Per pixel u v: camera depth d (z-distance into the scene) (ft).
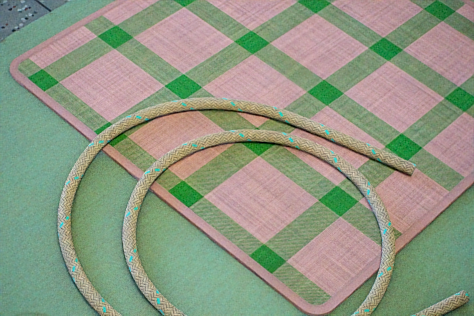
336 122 2.691
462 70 2.864
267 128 2.657
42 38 2.823
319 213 2.490
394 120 2.714
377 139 2.664
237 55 2.825
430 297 2.368
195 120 2.654
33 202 2.453
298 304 2.315
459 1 3.064
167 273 2.354
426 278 2.403
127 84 2.719
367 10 2.996
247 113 2.686
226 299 2.321
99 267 2.348
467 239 2.488
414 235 2.470
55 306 2.269
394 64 2.855
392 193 2.550
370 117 2.713
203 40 2.853
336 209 2.502
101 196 2.482
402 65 2.855
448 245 2.471
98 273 2.337
